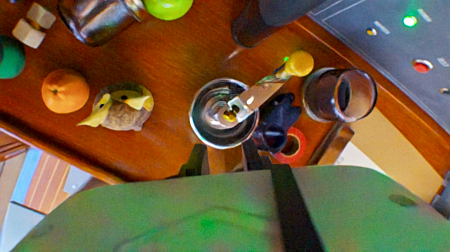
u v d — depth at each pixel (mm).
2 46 259
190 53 353
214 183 66
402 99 402
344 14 291
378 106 426
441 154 478
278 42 374
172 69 352
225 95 354
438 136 436
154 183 70
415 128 451
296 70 254
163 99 356
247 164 112
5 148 801
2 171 1121
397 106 424
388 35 281
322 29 355
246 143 136
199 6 344
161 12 294
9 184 1137
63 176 1187
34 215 475
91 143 347
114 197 64
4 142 785
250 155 117
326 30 356
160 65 348
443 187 496
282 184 57
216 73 364
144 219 52
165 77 352
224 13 352
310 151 415
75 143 343
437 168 482
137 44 337
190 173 110
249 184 63
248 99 285
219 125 359
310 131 408
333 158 406
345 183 59
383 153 440
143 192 65
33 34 283
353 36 326
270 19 238
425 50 264
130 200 61
